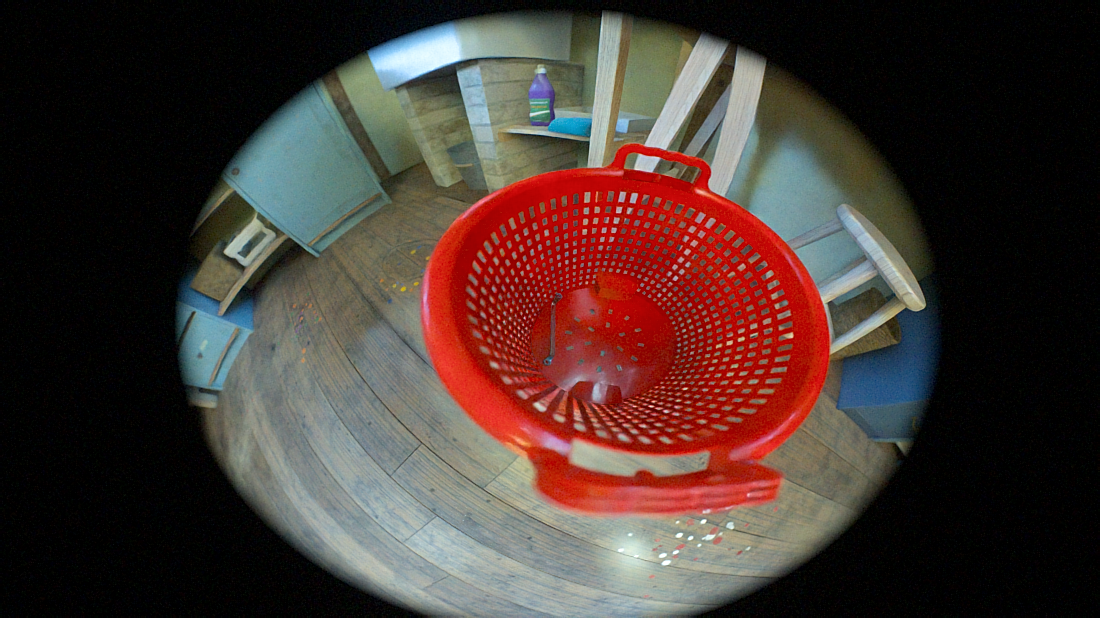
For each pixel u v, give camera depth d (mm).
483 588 198
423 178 953
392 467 365
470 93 313
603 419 235
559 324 528
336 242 729
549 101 347
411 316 548
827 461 312
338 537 208
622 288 511
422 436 410
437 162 713
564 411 208
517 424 122
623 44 107
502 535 302
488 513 331
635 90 398
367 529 255
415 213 772
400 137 839
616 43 106
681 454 123
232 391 365
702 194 257
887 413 206
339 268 646
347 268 643
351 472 339
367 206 765
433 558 241
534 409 152
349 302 572
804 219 466
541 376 400
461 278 202
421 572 204
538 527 318
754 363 232
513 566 252
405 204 818
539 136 574
